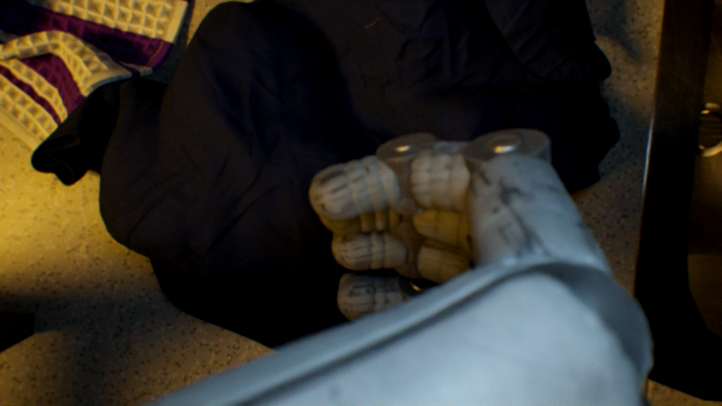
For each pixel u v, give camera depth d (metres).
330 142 0.187
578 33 0.193
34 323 0.267
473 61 0.192
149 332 0.272
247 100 0.175
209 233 0.179
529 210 0.051
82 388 0.273
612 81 0.272
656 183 0.277
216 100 0.170
